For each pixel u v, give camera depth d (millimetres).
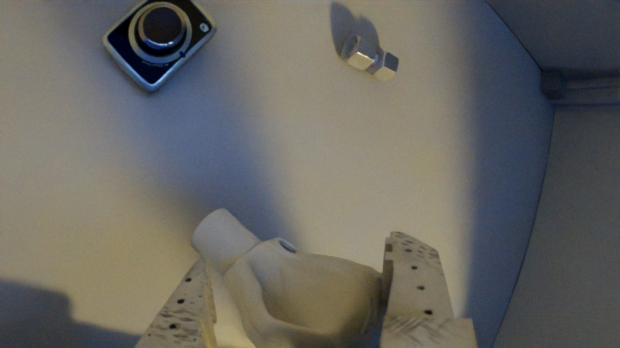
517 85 435
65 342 186
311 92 271
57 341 184
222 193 242
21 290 172
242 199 249
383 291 100
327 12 272
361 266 111
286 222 269
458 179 374
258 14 243
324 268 100
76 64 183
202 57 226
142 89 207
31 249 175
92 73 189
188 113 225
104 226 201
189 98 224
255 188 254
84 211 193
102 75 193
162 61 196
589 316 369
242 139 246
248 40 241
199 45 207
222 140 238
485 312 446
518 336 447
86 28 183
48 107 176
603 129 429
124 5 194
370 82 299
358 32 289
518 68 436
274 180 261
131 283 212
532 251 483
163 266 223
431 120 343
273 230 264
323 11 270
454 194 372
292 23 257
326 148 282
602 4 296
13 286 169
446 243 373
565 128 490
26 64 166
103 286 201
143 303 216
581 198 435
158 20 181
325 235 288
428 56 335
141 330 216
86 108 190
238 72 240
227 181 243
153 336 66
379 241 320
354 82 291
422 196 345
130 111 205
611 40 338
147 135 212
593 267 387
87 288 195
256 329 73
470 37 371
